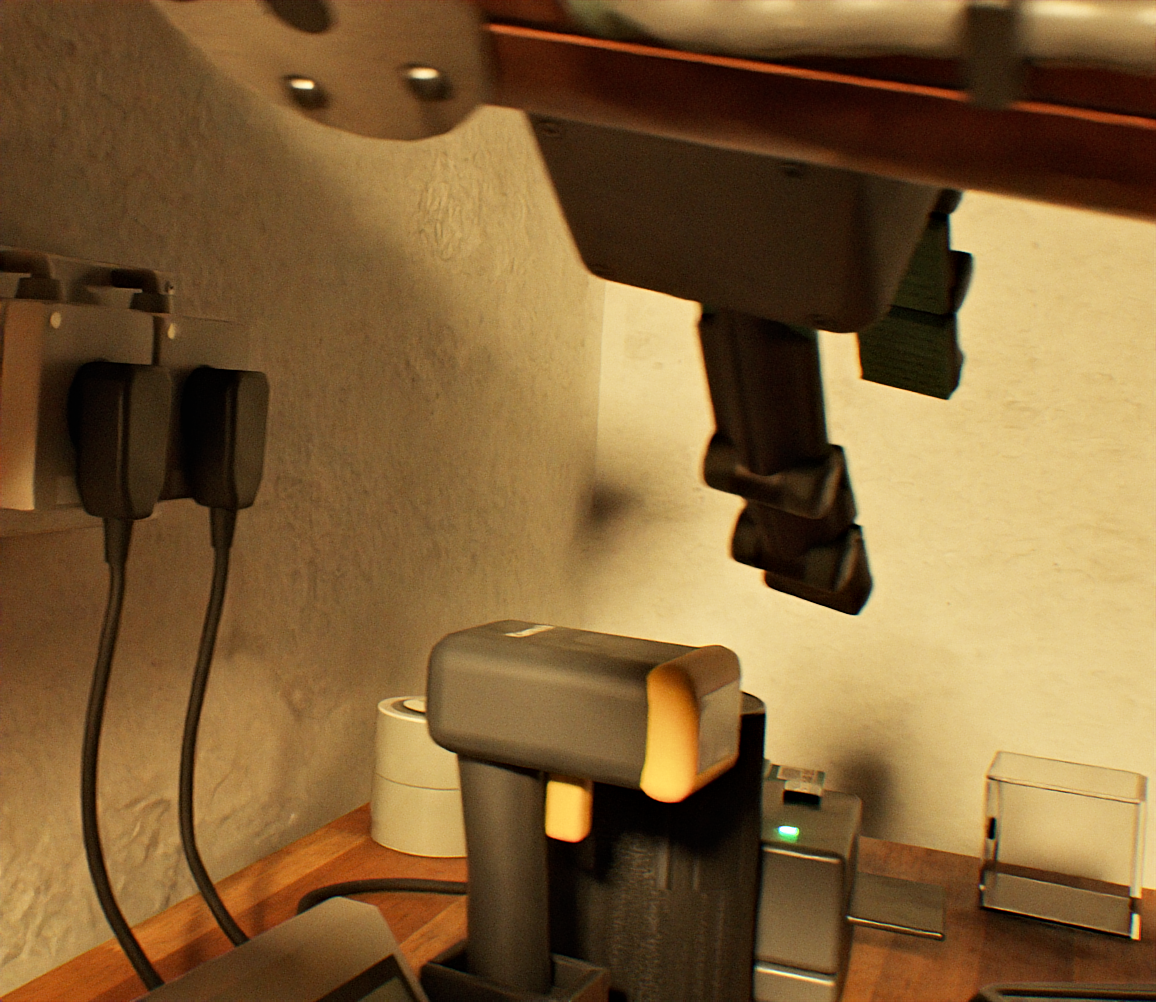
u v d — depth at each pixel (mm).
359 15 165
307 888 853
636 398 1589
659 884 653
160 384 638
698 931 653
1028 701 1424
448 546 1258
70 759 800
